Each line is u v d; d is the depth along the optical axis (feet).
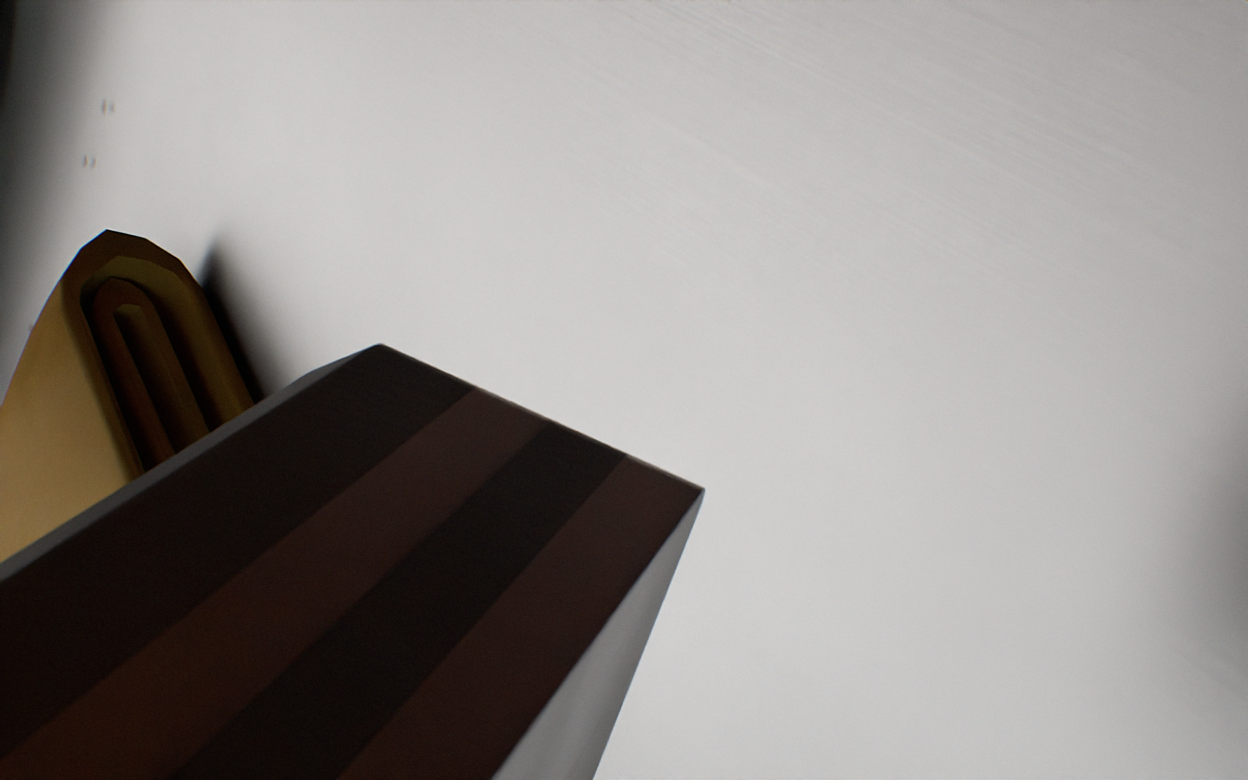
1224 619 0.315
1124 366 0.330
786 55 0.397
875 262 0.377
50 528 0.579
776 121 0.399
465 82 0.493
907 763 0.373
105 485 0.556
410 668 0.175
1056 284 0.342
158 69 0.643
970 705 0.360
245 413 0.224
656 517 0.223
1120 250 0.330
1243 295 0.311
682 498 0.231
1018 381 0.349
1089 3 0.335
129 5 0.661
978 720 0.358
